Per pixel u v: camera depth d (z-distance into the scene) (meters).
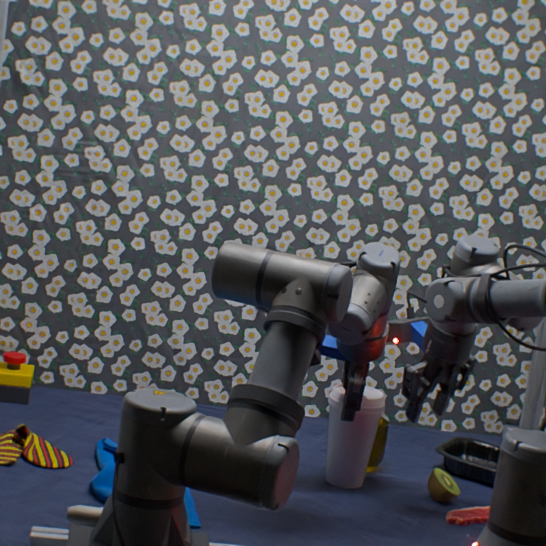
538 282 1.581
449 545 1.821
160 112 2.199
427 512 1.941
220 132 2.218
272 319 1.521
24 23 2.141
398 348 2.341
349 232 2.283
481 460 2.224
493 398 2.384
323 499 1.930
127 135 2.201
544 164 2.297
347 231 2.282
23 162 2.191
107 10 2.152
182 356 2.298
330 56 2.211
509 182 2.296
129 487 1.481
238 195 2.246
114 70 2.175
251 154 2.233
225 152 2.227
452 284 1.656
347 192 2.267
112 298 2.261
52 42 2.153
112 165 2.209
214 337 2.297
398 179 2.272
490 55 2.242
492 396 2.383
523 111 2.271
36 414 2.127
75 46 2.159
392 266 1.787
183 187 2.232
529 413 2.367
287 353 1.499
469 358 1.927
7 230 2.213
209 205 2.244
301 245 2.278
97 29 2.157
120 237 2.238
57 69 2.164
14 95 2.165
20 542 1.615
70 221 2.222
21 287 2.238
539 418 2.371
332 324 1.738
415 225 2.294
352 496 1.962
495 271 1.630
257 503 1.438
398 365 2.349
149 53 2.175
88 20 2.152
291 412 1.467
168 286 2.267
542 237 2.326
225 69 2.195
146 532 1.479
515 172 2.294
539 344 2.343
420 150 2.265
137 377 2.297
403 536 1.829
